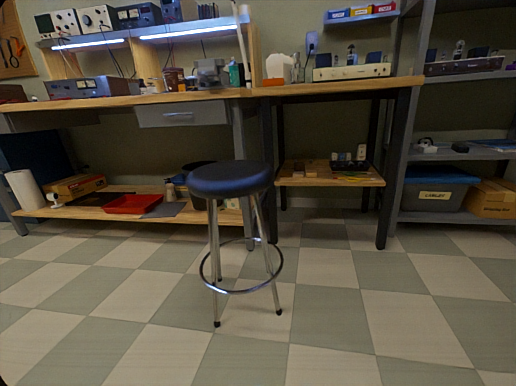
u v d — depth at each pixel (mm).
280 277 1169
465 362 756
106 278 1236
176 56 1646
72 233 1722
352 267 1205
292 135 1712
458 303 965
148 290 1136
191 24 1282
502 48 1316
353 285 1089
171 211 1507
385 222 1248
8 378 774
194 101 1058
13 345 901
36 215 1598
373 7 1260
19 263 1409
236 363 792
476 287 1037
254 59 1335
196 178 751
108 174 2154
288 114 1660
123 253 1443
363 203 1721
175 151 1936
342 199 1821
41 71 1878
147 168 2051
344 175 1308
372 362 771
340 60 1476
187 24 1286
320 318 936
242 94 1030
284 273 1195
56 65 1601
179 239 1559
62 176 2070
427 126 1530
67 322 991
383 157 1638
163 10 1293
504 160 1512
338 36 1430
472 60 1076
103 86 1214
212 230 807
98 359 836
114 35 1379
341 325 901
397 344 821
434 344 815
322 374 746
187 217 1417
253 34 1306
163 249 1459
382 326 888
